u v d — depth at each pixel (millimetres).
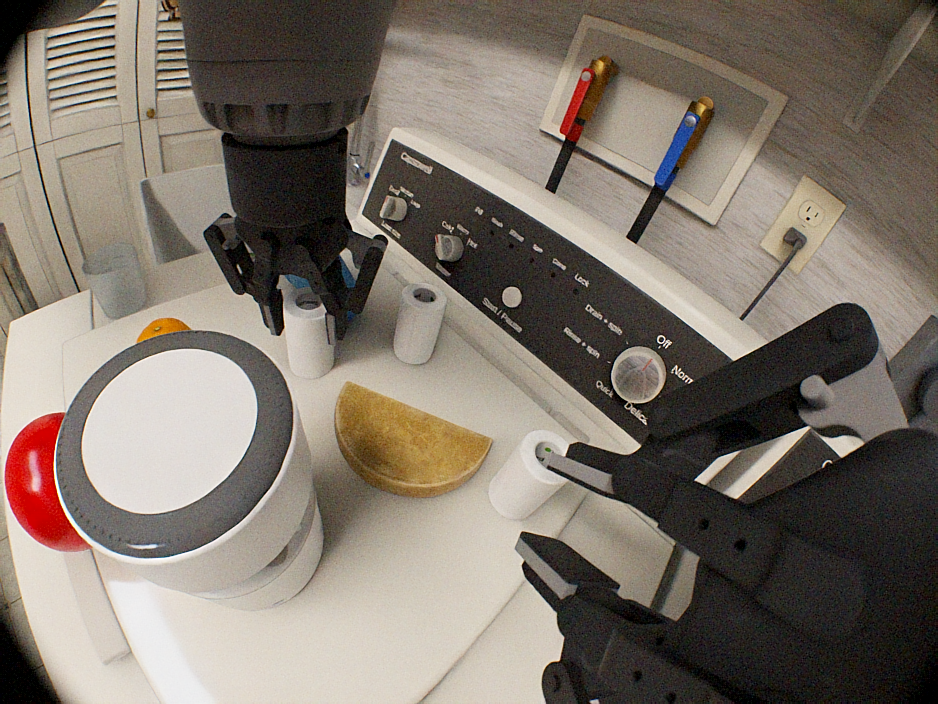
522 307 432
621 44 379
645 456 89
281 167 148
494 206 431
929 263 234
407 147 493
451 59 568
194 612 141
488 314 459
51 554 115
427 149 475
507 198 422
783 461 291
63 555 113
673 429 79
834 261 325
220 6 77
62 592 104
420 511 249
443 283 493
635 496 80
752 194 368
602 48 397
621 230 508
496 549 245
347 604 184
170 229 701
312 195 169
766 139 329
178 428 96
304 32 99
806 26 232
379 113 745
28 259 567
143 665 101
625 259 362
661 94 379
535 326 426
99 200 713
